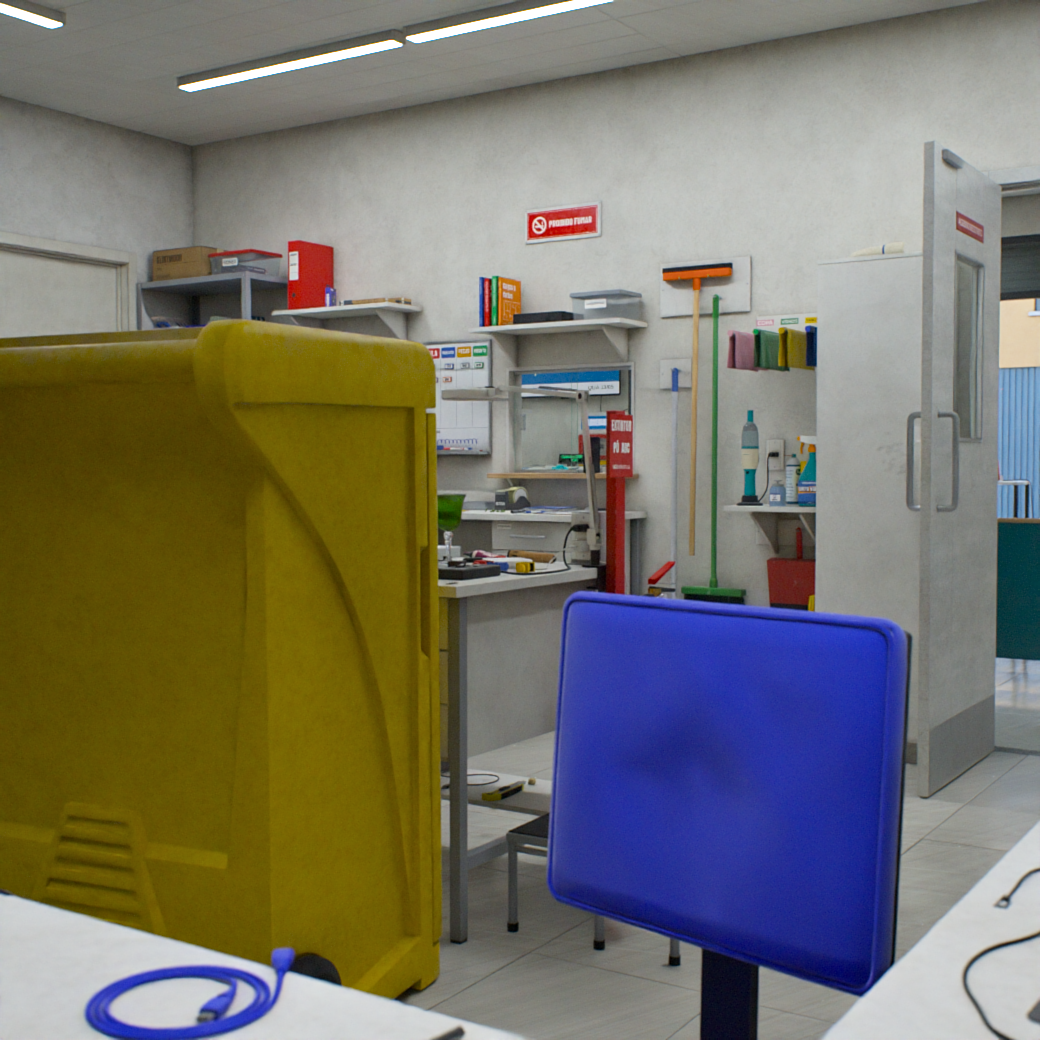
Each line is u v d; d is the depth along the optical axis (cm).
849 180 522.6
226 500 230.8
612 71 577.6
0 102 618.6
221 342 212.0
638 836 134.1
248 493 226.4
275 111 646.8
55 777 250.1
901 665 116.8
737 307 548.4
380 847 261.9
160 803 240.2
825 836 118.7
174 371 219.2
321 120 663.6
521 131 603.6
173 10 502.4
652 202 569.2
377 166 648.8
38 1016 74.7
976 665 474.5
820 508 491.3
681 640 131.7
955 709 452.9
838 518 487.7
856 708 117.7
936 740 434.5
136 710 241.4
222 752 234.0
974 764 478.1
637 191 572.9
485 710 311.2
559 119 592.7
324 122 666.0
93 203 663.5
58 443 245.5
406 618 266.2
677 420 566.1
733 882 125.3
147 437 237.1
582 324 561.8
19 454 249.5
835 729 118.6
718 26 521.5
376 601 255.5
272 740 228.3
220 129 681.7
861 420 481.9
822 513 490.9
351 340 243.3
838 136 524.4
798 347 514.9
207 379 212.9
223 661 232.9
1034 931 88.2
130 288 682.5
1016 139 488.4
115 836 241.7
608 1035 251.9
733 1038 132.9
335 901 247.2
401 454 263.4
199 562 233.9
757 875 123.2
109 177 671.4
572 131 589.3
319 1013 75.1
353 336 244.9
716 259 552.8
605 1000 268.4
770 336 517.7
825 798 119.0
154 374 221.3
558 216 593.4
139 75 586.5
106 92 613.6
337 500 242.4
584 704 139.9
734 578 554.2
